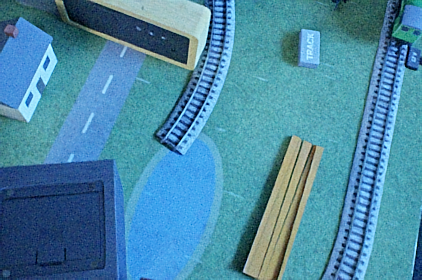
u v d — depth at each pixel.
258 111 0.511
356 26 0.573
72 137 0.474
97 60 0.512
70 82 0.498
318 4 0.579
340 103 0.528
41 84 0.480
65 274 0.326
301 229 0.465
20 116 0.461
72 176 0.354
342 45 0.559
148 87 0.507
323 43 0.557
